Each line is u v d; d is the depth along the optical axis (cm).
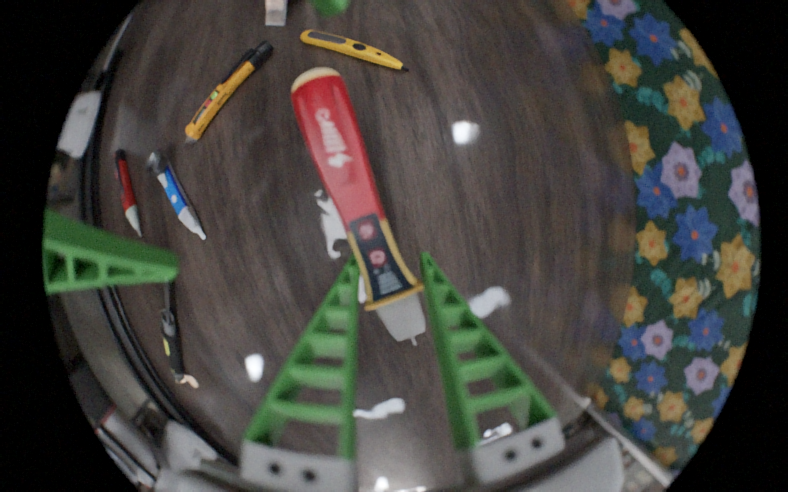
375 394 27.1
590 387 43.8
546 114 23.9
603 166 27.7
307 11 15.5
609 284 33.6
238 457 26.5
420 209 23.3
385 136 21.2
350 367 6.1
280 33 15.8
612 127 27.0
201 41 12.4
